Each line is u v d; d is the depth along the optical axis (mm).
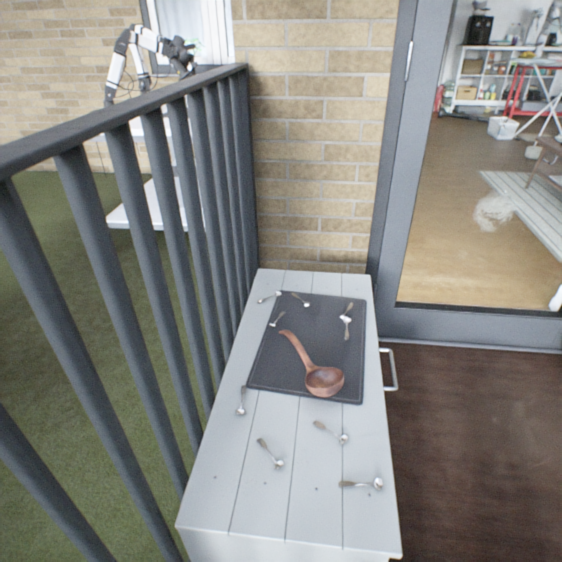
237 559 706
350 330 1027
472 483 1144
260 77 1117
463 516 1066
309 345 981
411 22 1009
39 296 367
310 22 1023
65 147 354
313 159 1241
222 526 629
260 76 1115
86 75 3135
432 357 1581
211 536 656
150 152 598
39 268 346
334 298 1147
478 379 1481
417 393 1428
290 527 627
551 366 1532
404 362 1560
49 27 2955
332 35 1035
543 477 1155
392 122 1160
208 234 921
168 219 666
